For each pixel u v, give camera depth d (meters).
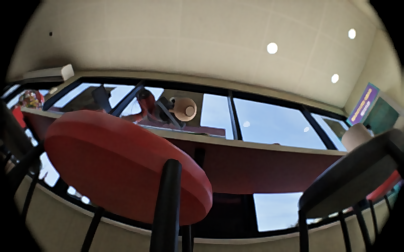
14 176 0.082
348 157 0.172
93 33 1.658
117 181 0.166
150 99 0.789
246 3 1.437
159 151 0.145
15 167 0.088
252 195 0.787
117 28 1.657
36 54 1.669
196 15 1.587
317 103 2.160
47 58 1.792
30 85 1.587
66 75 1.670
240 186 0.706
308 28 1.507
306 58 1.798
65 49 1.752
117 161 0.134
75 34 1.613
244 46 1.817
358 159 0.153
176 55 1.951
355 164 0.155
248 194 0.791
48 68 1.571
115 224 0.509
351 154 0.169
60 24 1.426
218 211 0.836
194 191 0.169
